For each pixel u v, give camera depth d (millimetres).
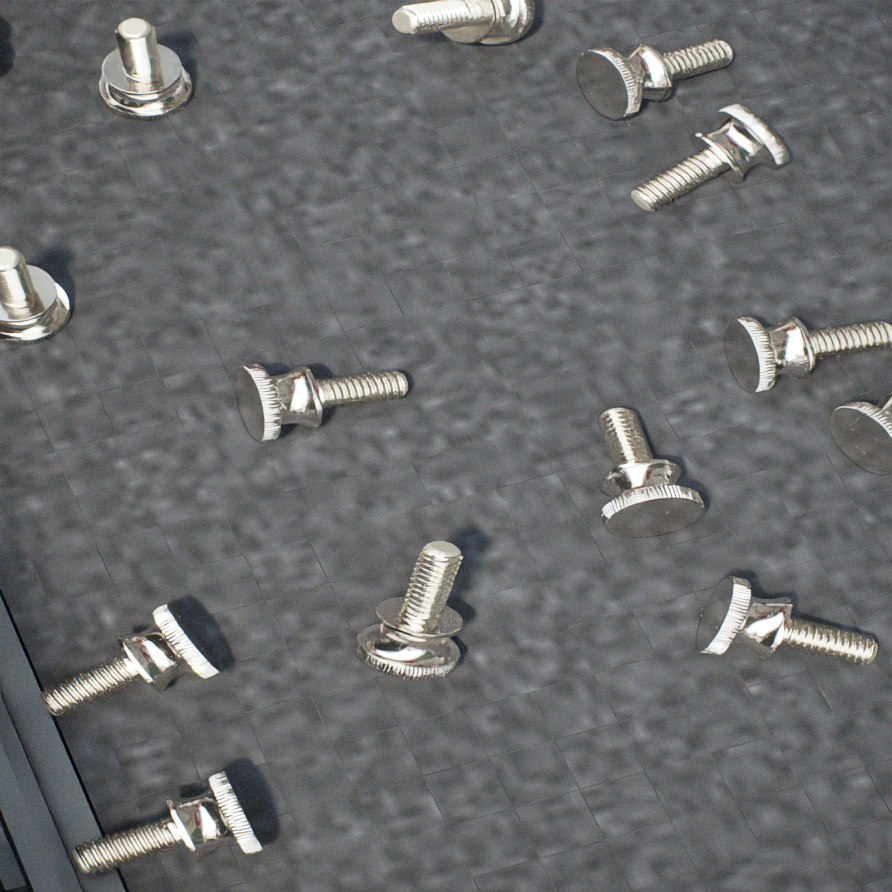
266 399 487
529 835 467
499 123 539
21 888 458
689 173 523
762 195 532
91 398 507
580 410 508
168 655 467
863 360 514
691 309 519
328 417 506
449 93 542
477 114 540
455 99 542
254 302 518
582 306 519
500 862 464
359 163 534
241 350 512
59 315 512
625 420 497
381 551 493
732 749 475
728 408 508
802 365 500
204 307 517
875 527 497
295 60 545
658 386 510
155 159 533
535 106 541
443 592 465
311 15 551
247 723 476
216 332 514
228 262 522
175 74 530
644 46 532
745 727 477
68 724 475
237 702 478
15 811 462
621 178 533
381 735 475
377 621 486
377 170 533
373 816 468
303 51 547
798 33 551
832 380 512
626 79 524
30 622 484
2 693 476
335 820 467
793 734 477
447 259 523
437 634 465
